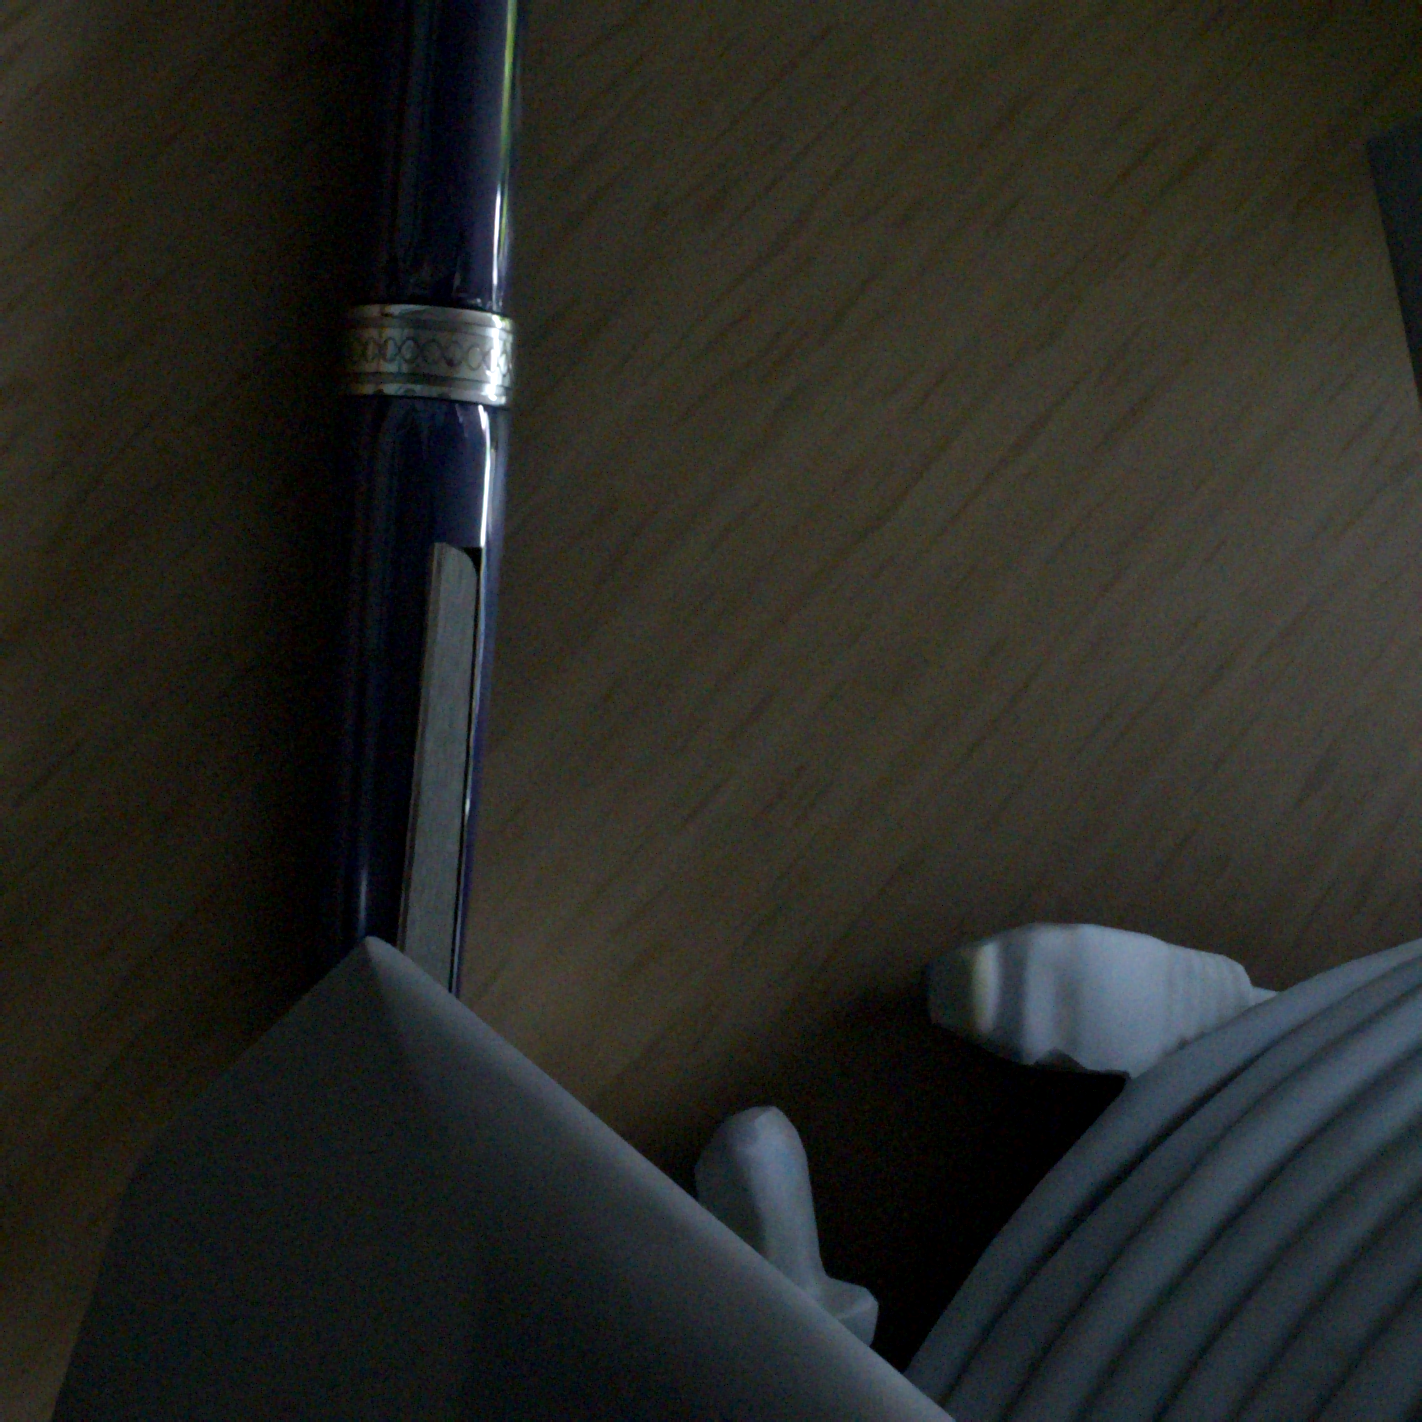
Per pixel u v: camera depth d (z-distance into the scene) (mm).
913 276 231
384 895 197
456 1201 88
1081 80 239
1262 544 248
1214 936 246
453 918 197
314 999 105
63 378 197
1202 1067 225
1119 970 226
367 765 197
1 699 195
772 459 225
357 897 197
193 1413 89
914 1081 231
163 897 201
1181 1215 208
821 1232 227
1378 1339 192
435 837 196
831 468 227
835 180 227
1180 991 231
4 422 195
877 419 229
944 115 232
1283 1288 198
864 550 229
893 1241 231
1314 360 251
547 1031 216
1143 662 242
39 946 197
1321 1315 194
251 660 204
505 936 214
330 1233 91
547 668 215
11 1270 196
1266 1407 191
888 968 230
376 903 197
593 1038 217
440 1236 86
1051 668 238
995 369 235
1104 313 240
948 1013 218
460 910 197
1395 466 256
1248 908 248
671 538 220
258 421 204
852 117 228
